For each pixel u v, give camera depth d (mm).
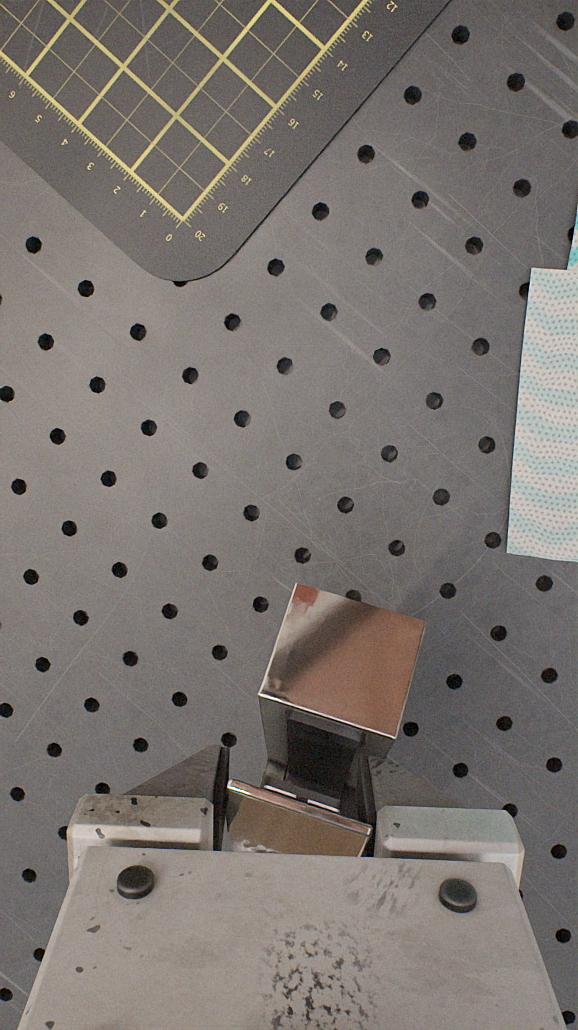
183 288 298
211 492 307
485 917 128
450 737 312
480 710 310
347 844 161
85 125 291
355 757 198
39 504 313
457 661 308
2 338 305
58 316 303
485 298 290
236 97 286
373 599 307
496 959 120
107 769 324
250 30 283
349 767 197
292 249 293
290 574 309
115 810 152
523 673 306
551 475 294
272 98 285
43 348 308
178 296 298
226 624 313
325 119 284
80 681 321
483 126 283
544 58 278
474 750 312
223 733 319
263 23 282
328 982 115
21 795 334
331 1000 112
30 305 303
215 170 289
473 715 310
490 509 300
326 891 132
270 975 116
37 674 322
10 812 330
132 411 305
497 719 321
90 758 324
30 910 335
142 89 288
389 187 288
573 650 304
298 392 300
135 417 305
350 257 292
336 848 163
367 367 296
